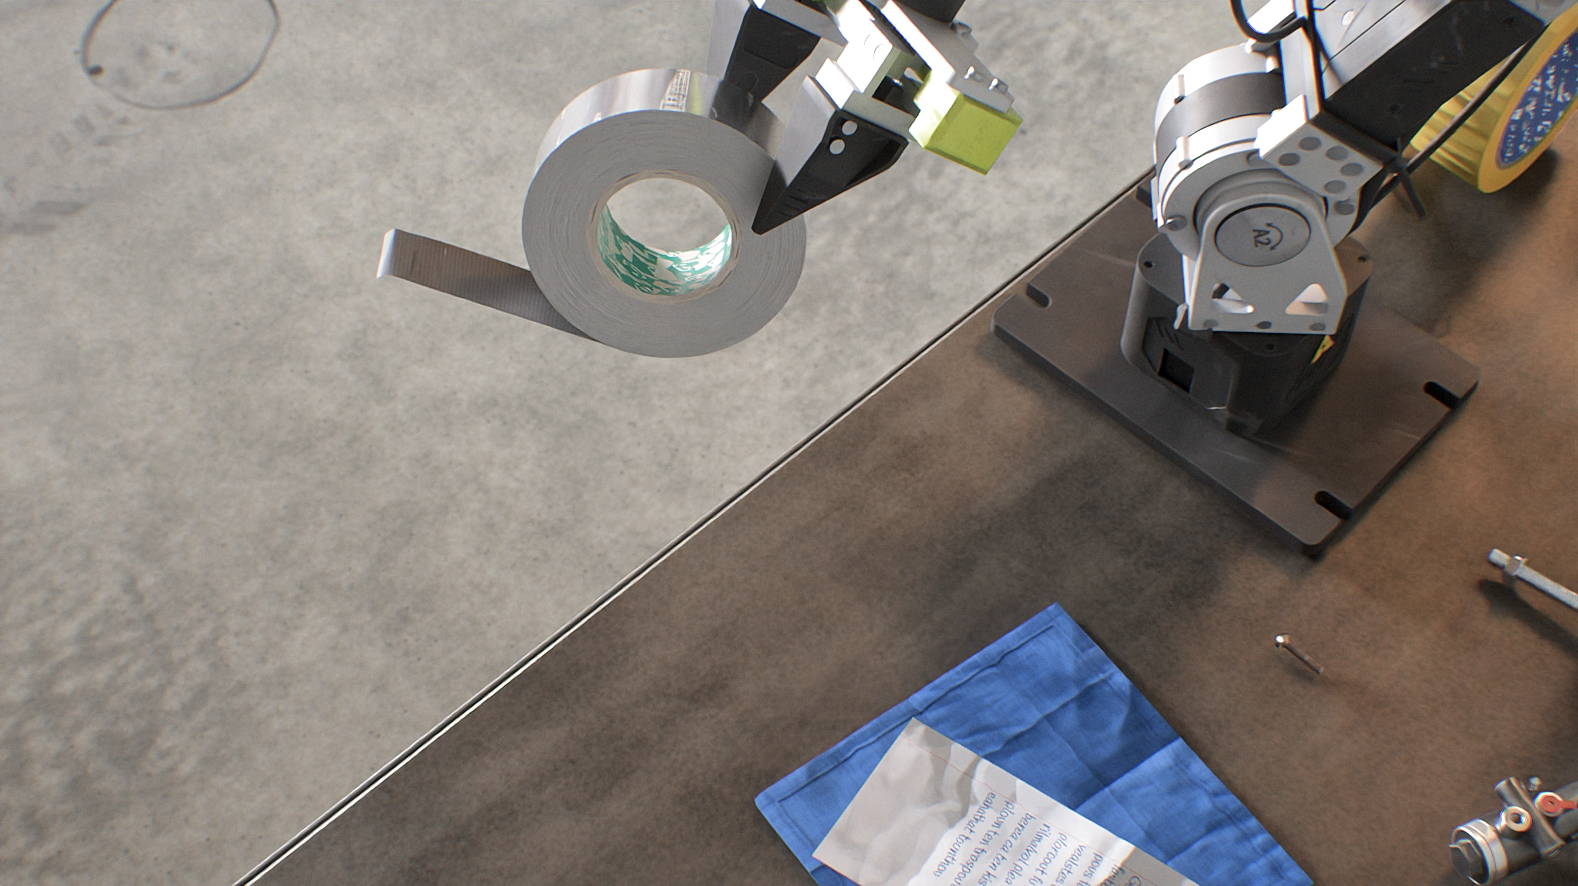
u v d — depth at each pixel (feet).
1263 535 3.336
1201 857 3.041
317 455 7.103
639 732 3.159
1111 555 3.317
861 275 7.498
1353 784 3.112
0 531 6.949
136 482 7.048
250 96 7.946
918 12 2.699
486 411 7.195
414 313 7.413
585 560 6.888
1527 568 3.252
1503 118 3.466
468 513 6.982
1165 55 8.047
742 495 3.383
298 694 6.635
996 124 2.602
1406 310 3.567
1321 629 3.248
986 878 3.022
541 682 3.203
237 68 8.020
